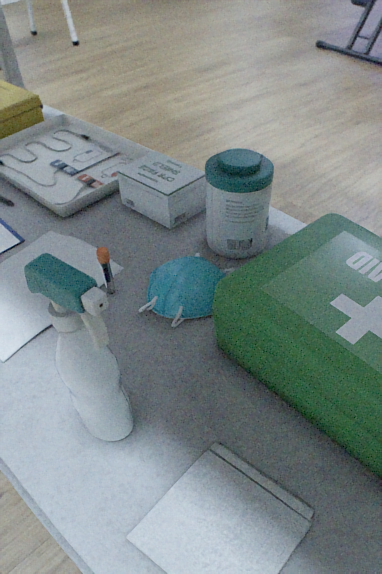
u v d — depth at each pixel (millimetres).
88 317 346
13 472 492
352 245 546
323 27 2326
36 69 1909
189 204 739
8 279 665
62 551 656
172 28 2280
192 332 609
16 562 644
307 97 1631
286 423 529
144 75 1789
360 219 1133
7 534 669
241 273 514
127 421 497
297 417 533
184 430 524
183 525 454
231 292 496
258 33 2209
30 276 352
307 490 481
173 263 620
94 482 487
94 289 325
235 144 1373
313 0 2793
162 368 575
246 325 500
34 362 582
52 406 543
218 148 1356
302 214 1141
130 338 604
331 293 495
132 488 483
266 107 1560
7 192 831
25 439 516
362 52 2042
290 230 741
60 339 398
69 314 369
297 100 1609
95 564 436
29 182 844
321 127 1463
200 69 1825
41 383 562
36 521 682
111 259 694
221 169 600
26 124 960
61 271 335
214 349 592
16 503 699
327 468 495
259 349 507
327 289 499
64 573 637
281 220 758
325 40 2153
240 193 597
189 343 598
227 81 1729
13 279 663
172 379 565
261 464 499
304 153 1342
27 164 890
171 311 621
